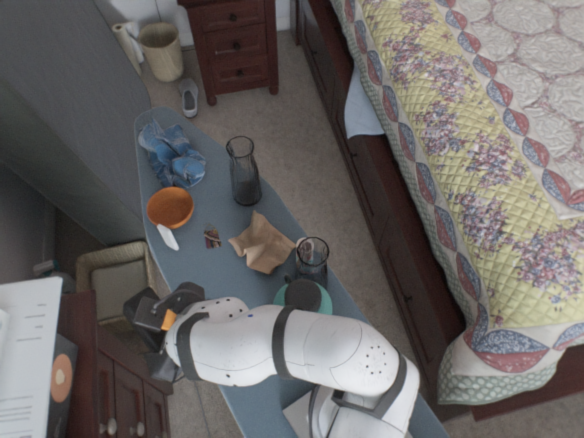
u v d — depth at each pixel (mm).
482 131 1307
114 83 1926
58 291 793
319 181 2204
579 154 1262
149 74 2581
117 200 1617
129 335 1837
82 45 1687
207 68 2219
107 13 2428
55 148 1329
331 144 2317
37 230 1926
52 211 2095
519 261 1130
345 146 2096
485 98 1371
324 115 2414
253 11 2029
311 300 823
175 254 1159
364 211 1996
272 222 1203
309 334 507
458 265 1331
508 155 1264
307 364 500
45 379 719
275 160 2269
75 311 970
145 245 1826
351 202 2143
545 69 1428
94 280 1845
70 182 1469
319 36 2140
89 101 1604
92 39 1811
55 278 805
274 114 2421
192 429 1662
